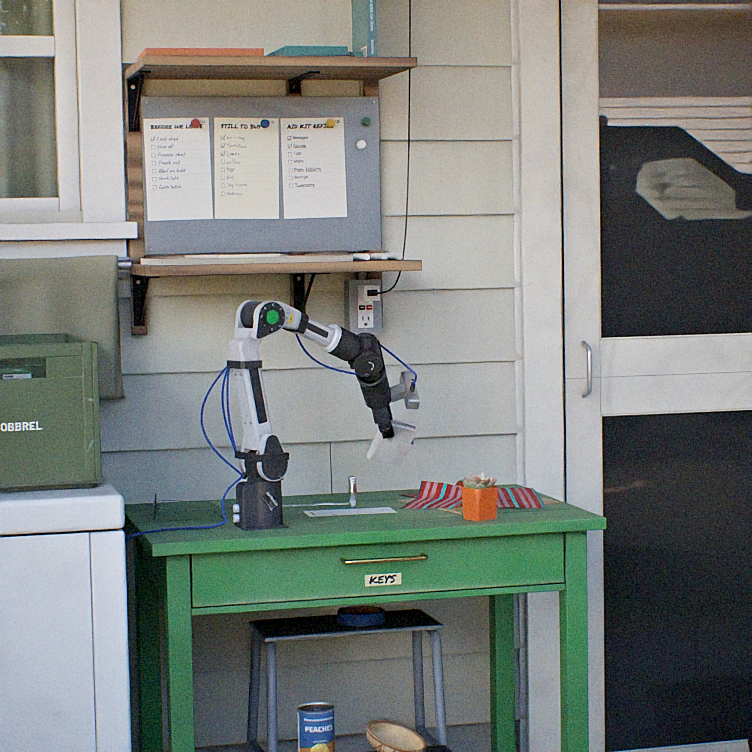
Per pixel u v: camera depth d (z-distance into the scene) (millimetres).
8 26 3997
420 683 4023
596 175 4200
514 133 4148
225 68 3706
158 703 3937
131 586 4000
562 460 4206
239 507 3583
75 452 3394
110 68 3908
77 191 3956
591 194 4200
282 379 4061
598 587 4267
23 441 3366
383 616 3863
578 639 3674
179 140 3945
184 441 4007
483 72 4131
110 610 3323
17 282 3810
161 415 3994
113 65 3909
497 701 4130
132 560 4001
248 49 3753
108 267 3856
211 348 4011
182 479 4017
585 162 4192
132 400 3979
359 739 4180
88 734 3328
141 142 3928
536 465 4191
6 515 3261
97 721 3331
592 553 4258
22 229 3854
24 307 3819
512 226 4170
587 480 4243
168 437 3998
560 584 3662
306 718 3701
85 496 3305
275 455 3561
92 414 3397
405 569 3577
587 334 4220
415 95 4091
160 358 3983
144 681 3927
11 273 3803
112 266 3859
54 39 3924
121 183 3929
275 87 4013
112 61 3908
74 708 3318
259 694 4092
